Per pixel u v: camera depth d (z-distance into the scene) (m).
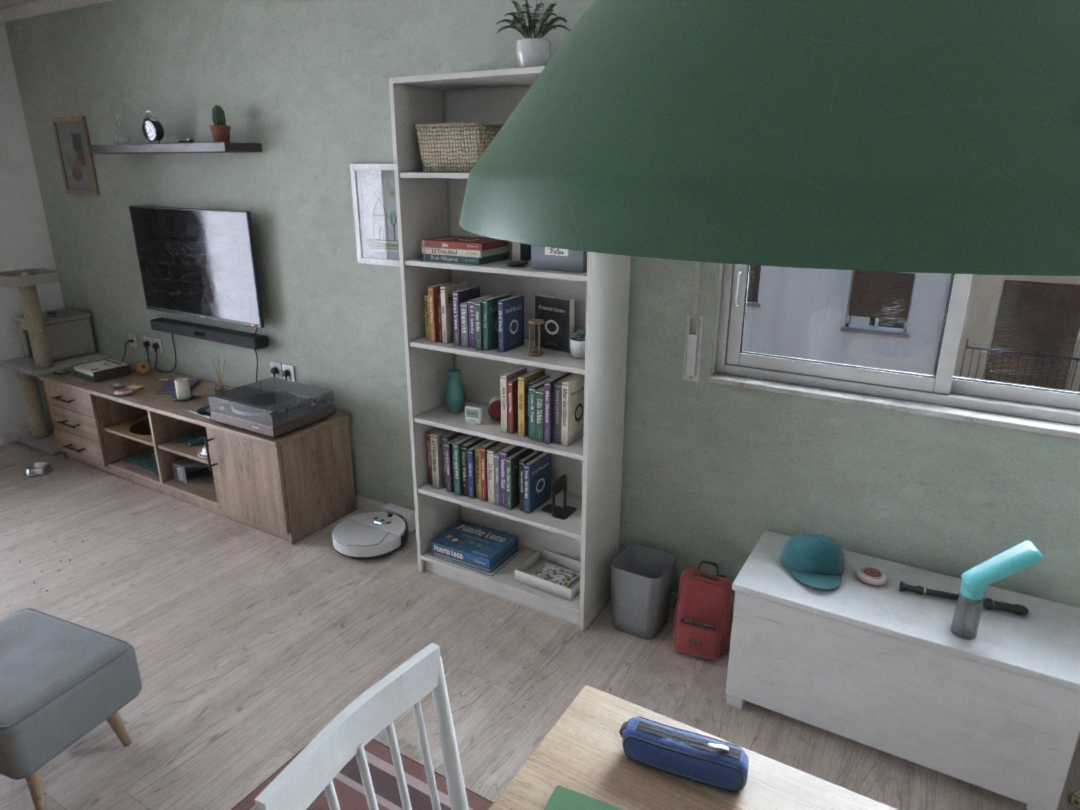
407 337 2.730
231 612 2.787
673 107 0.219
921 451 2.196
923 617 1.999
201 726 2.222
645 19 0.246
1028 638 1.911
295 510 3.265
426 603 2.846
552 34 2.444
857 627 2.006
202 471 3.869
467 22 2.597
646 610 2.582
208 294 3.689
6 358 4.394
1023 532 2.112
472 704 2.314
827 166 0.190
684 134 0.212
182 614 2.774
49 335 4.262
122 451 4.031
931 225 0.182
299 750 2.131
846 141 0.191
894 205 0.184
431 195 2.714
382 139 2.939
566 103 0.256
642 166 0.216
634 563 2.779
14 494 3.780
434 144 2.470
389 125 2.902
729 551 2.629
